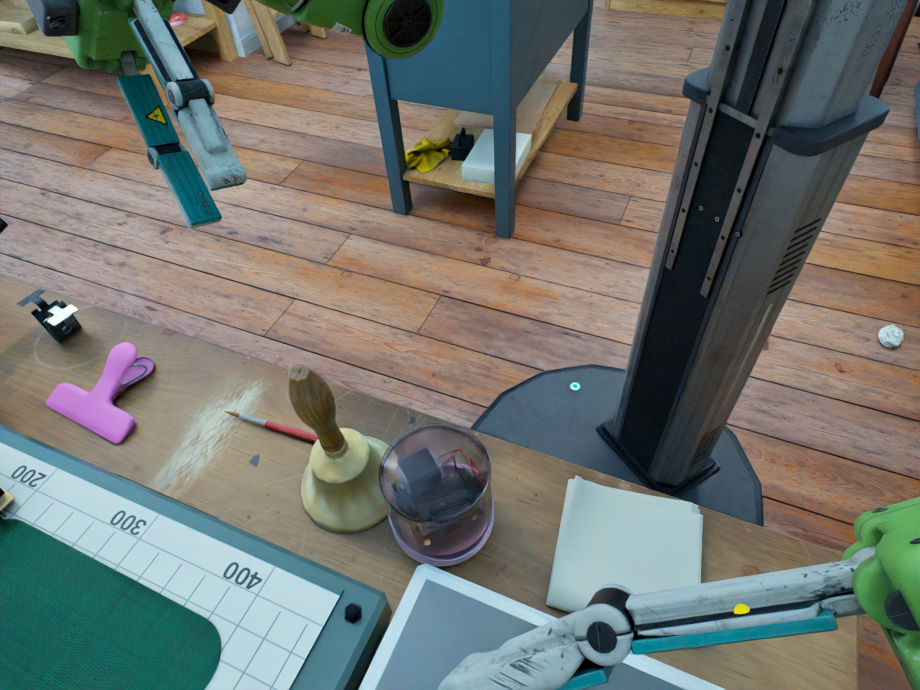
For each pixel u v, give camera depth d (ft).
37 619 1.255
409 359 5.239
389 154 6.085
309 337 5.481
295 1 1.849
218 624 1.231
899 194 6.375
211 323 5.669
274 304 5.794
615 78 8.459
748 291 2.226
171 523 1.385
